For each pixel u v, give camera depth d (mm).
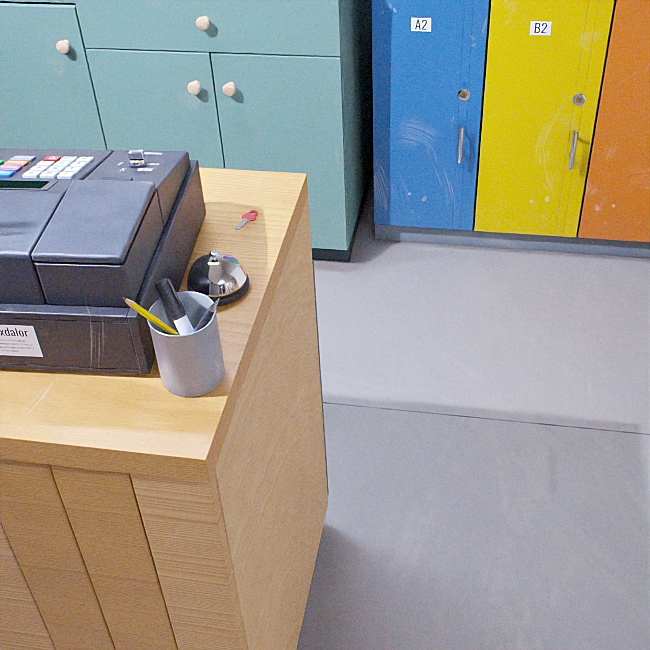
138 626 1325
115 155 1307
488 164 2620
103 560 1227
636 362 2444
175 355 1079
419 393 2396
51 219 1113
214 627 1289
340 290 2726
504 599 1937
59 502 1158
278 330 1376
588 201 2640
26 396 1138
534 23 2336
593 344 2503
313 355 1692
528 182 2635
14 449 1100
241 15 2297
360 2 2559
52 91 2538
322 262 2831
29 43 2454
